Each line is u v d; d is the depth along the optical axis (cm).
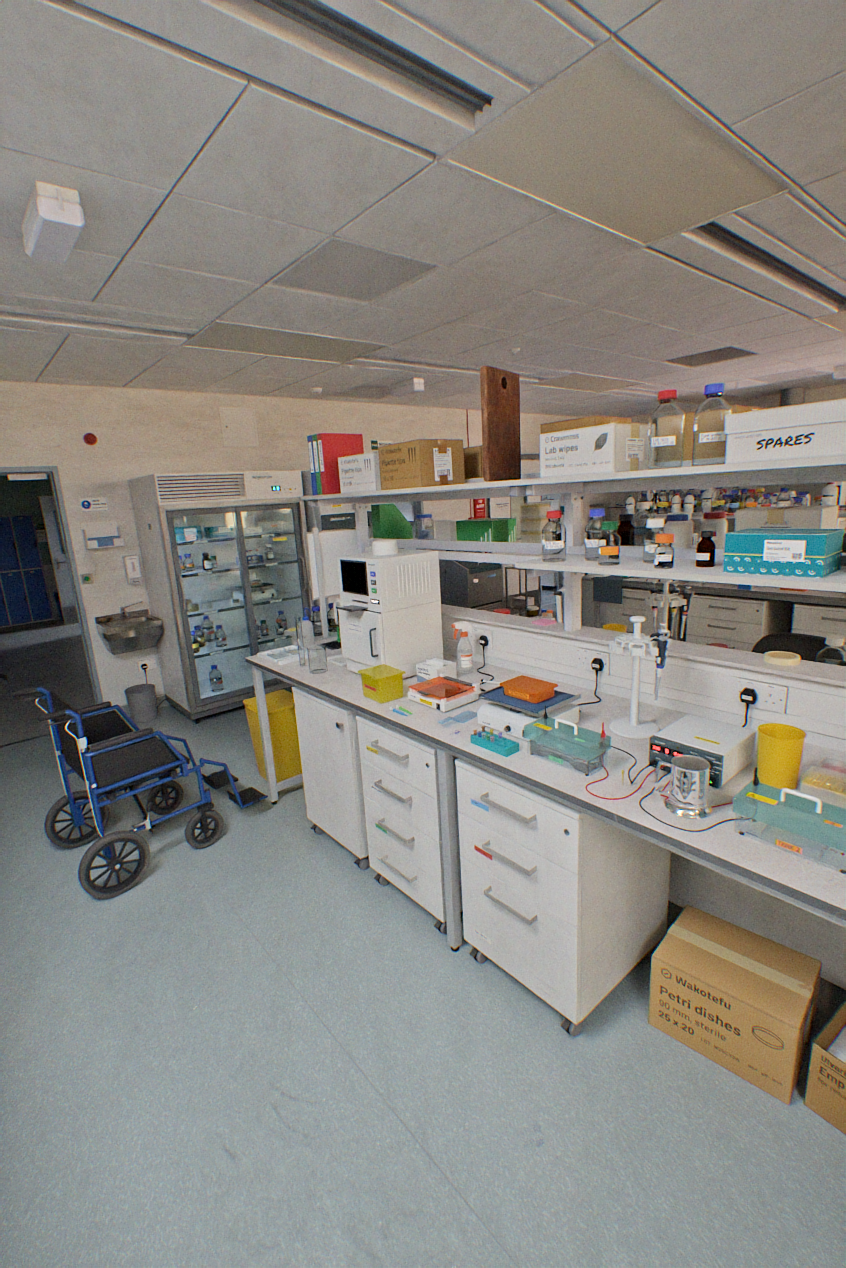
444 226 216.5
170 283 254.7
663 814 143.3
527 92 145.2
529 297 303.0
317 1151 154.3
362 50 132.5
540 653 251.1
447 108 153.2
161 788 327.8
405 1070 175.1
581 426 226.9
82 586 461.8
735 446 152.7
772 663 182.2
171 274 244.9
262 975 214.1
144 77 132.0
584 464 187.2
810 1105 156.4
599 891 173.6
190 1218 140.9
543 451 199.2
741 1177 142.4
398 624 253.2
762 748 151.7
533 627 249.2
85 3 111.5
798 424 140.0
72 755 273.9
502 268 261.2
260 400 533.9
